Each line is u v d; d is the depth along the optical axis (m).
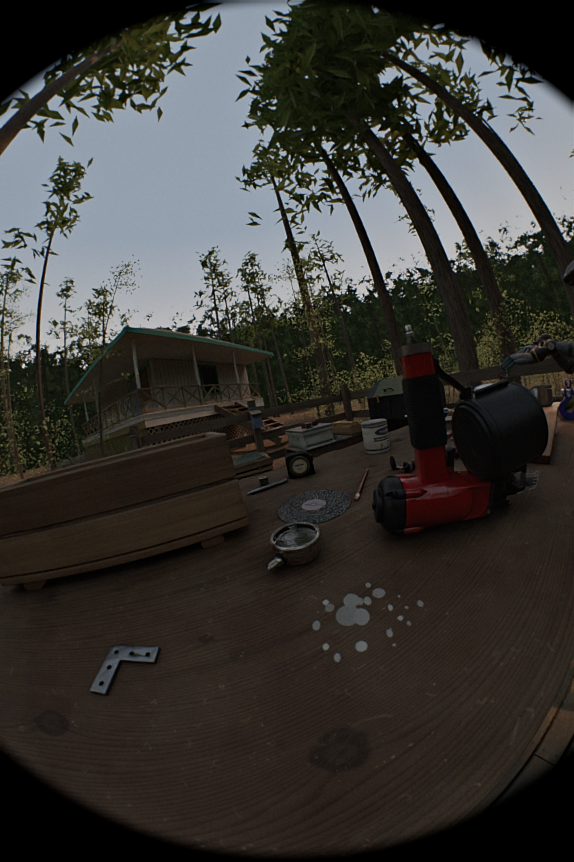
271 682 0.111
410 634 0.128
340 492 0.463
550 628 0.064
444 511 0.231
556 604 0.078
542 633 0.066
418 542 0.244
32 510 0.204
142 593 0.224
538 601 0.092
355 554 0.259
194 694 0.098
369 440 0.692
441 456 0.244
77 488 0.244
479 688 0.059
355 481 0.507
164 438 2.723
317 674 0.114
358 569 0.230
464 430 0.247
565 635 0.050
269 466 2.533
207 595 0.224
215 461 0.343
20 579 0.173
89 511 0.251
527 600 0.100
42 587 0.197
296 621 0.174
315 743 0.059
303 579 0.235
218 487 0.345
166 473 0.309
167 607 0.202
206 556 0.312
